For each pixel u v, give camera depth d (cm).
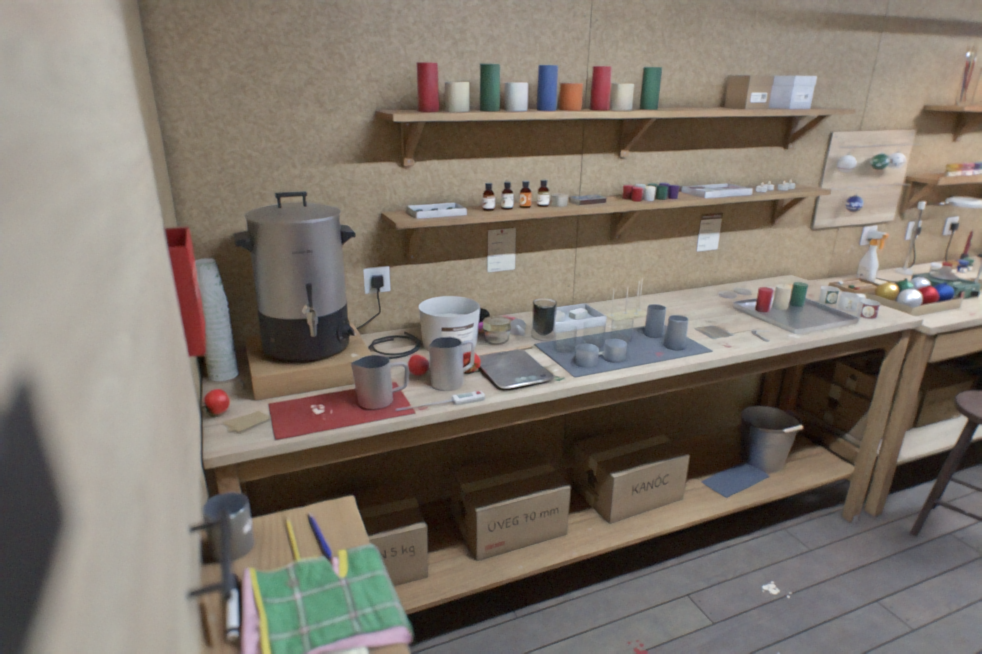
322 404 162.9
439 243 208.4
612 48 208.6
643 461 226.4
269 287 162.1
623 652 200.8
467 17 187.1
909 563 239.6
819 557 241.9
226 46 165.8
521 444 252.1
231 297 188.3
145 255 73.7
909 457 261.8
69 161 42.6
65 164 41.4
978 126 293.7
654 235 242.1
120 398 47.1
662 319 205.9
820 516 265.2
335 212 165.2
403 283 208.3
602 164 222.3
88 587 32.2
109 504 39.0
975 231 320.6
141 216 75.6
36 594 17.4
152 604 47.3
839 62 248.3
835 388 280.4
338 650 90.6
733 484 247.3
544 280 229.5
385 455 228.7
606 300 243.8
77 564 31.0
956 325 237.1
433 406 163.4
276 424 153.3
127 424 48.2
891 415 251.4
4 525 16.0
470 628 208.7
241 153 175.9
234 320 191.0
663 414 278.0
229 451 142.9
